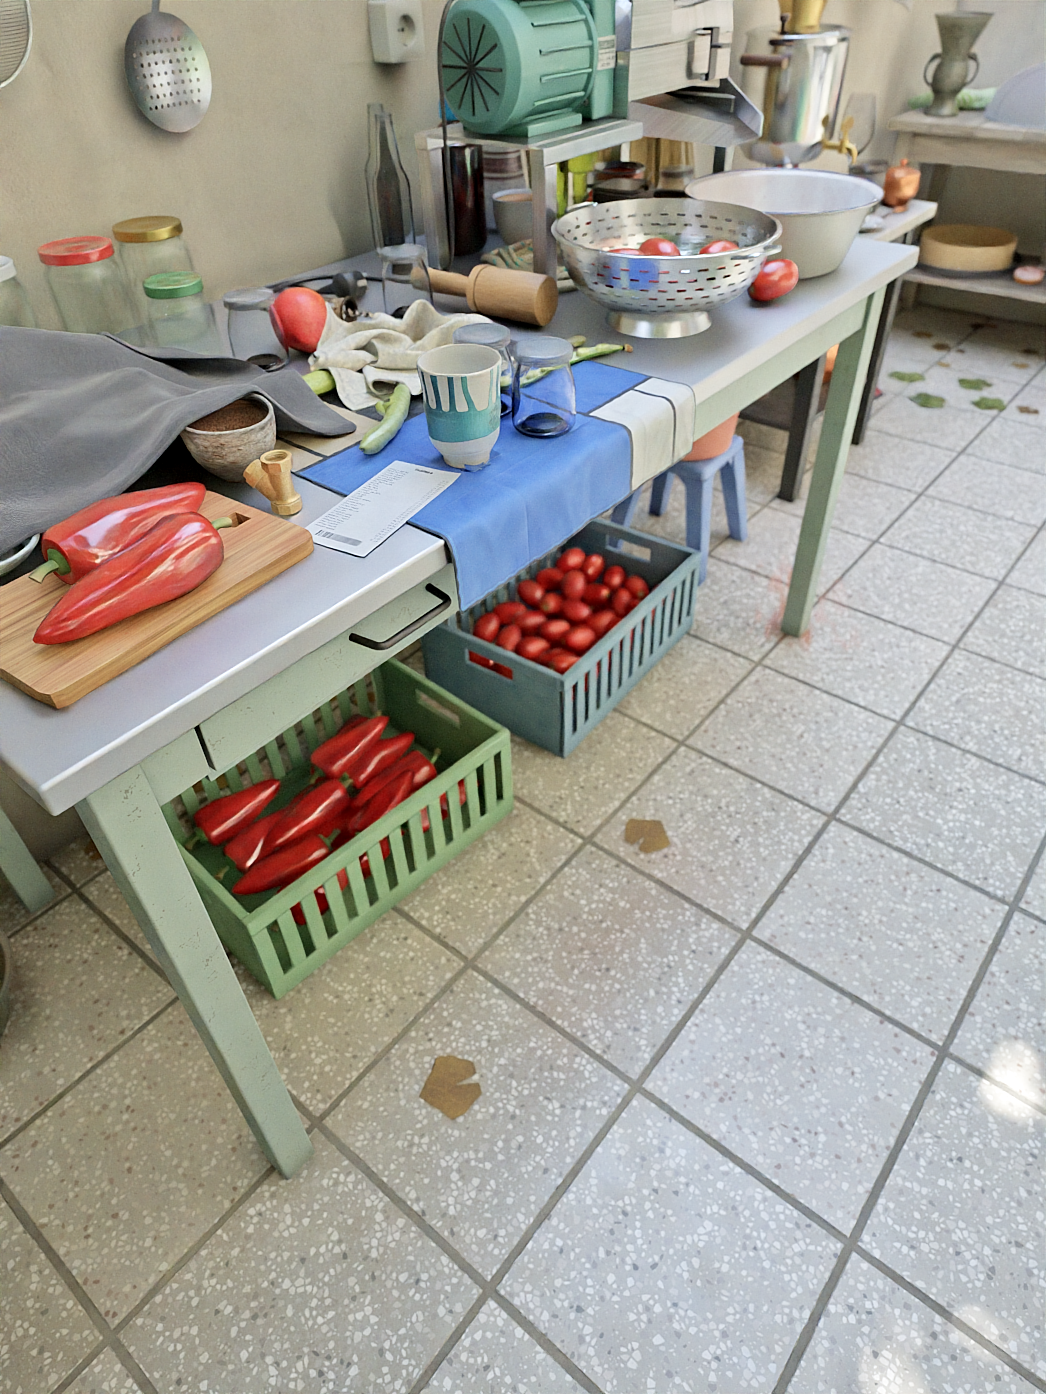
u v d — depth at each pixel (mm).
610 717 1724
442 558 790
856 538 2190
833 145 2039
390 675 1604
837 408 1570
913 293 3388
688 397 1012
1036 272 2854
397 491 848
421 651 1897
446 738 1575
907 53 2793
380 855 1314
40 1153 1134
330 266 1430
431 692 1518
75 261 1023
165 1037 1250
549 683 1544
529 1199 1078
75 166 1112
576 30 1171
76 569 689
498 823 1529
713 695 1765
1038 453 2502
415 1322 986
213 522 721
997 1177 1080
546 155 1142
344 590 728
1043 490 2344
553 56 1150
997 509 2277
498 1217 1064
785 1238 1037
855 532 2212
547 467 876
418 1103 1170
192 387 1037
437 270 1242
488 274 1181
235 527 778
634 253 1117
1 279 984
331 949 1329
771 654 1857
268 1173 1110
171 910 746
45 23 1029
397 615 833
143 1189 1098
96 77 1091
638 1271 1017
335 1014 1268
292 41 1262
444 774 1357
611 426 942
